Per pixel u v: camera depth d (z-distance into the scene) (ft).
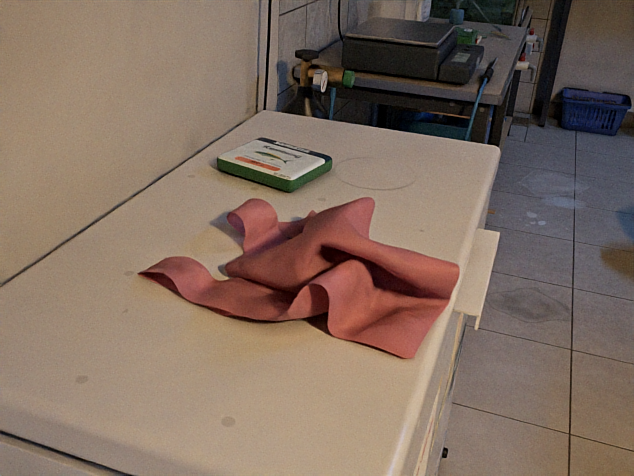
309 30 6.130
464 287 2.895
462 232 3.220
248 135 4.300
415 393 2.192
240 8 4.711
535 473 5.528
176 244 2.995
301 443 1.969
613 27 13.207
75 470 2.126
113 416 2.034
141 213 3.252
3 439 2.214
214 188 3.548
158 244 2.987
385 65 5.697
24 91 2.895
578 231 9.521
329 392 2.171
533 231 9.459
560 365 6.805
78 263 2.814
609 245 9.182
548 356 6.928
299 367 2.276
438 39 5.638
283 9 5.450
